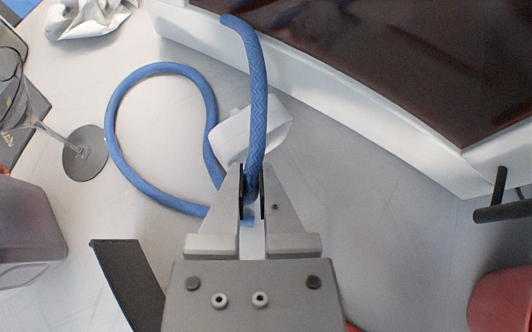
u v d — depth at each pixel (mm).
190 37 254
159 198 247
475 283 258
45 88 269
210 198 259
